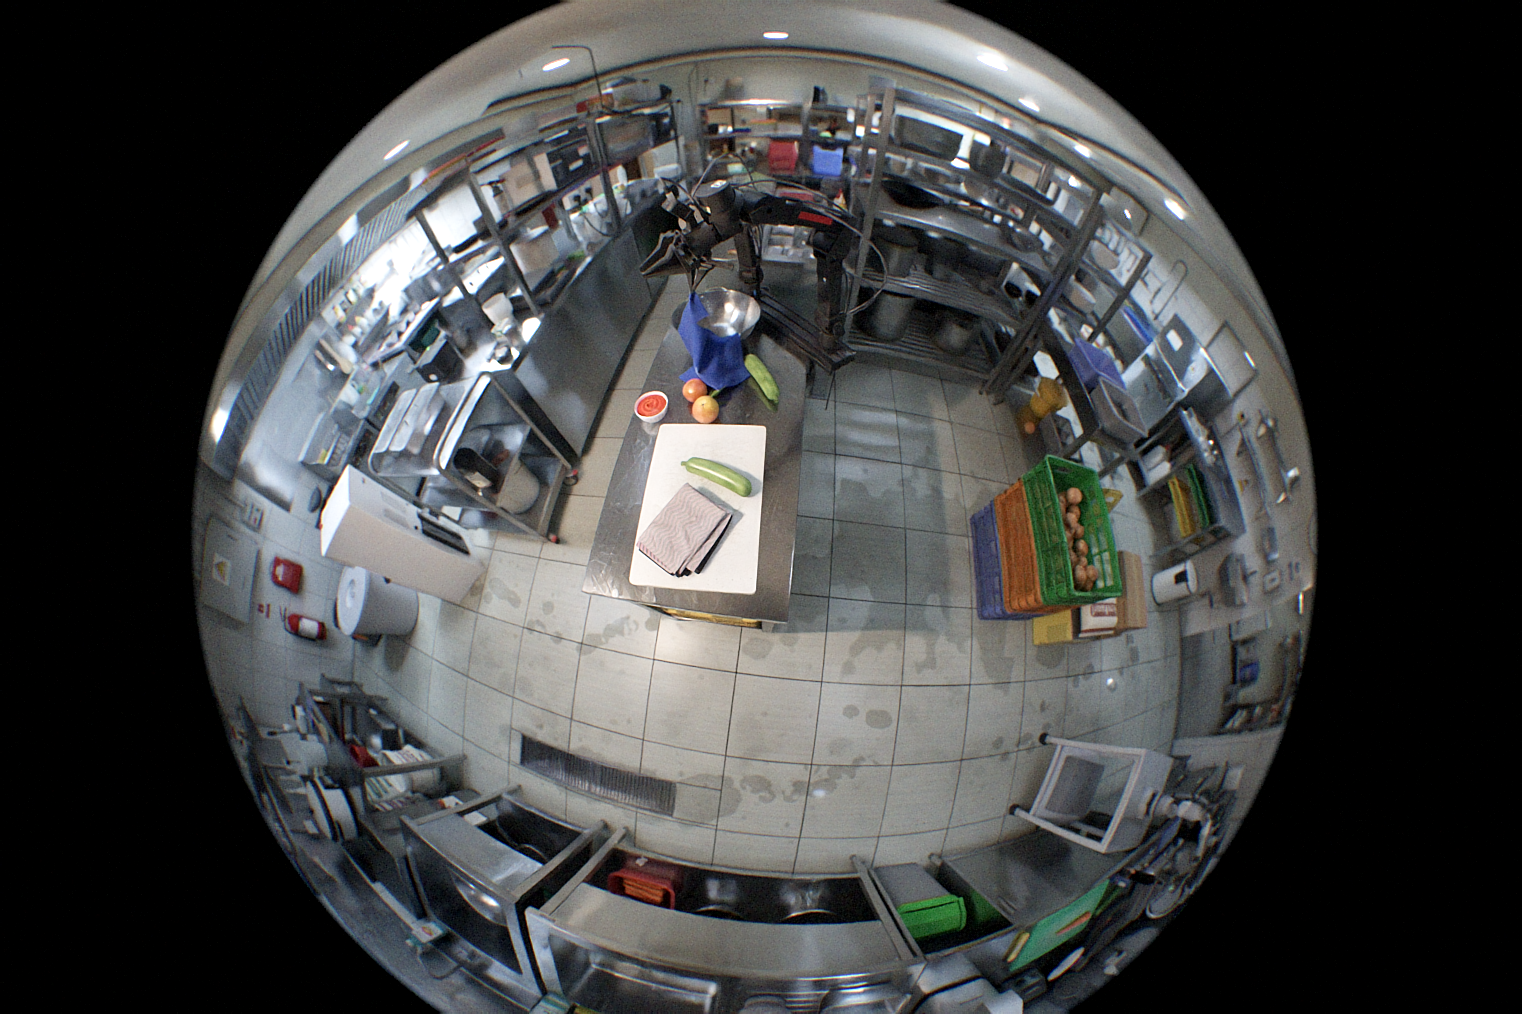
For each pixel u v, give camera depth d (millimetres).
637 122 1072
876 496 1775
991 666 1454
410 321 1335
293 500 826
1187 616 1265
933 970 341
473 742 1338
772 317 1035
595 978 438
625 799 1293
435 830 575
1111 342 2112
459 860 497
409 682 1423
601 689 1476
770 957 500
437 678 1451
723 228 445
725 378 923
